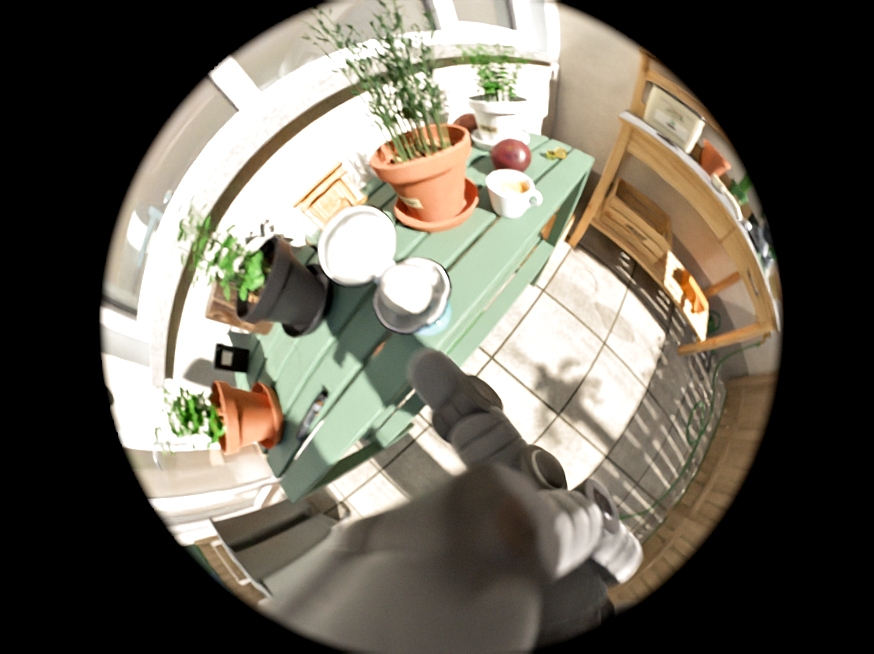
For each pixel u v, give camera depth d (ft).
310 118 0.501
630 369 2.276
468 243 0.816
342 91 0.465
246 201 0.577
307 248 1.073
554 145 0.898
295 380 0.827
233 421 0.462
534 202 0.659
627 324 2.468
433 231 0.833
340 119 0.636
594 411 2.302
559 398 2.518
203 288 0.576
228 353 0.807
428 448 2.744
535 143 0.932
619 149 0.937
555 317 2.838
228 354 0.806
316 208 0.884
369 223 0.580
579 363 2.570
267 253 0.669
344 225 0.535
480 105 0.631
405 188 0.612
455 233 0.824
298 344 0.910
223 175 0.313
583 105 1.191
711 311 1.310
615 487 1.705
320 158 0.771
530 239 0.752
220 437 0.460
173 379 0.421
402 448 2.821
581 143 1.984
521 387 2.704
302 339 0.877
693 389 1.553
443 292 0.619
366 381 0.738
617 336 2.482
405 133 0.582
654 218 1.725
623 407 2.152
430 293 0.567
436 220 0.827
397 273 0.510
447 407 0.239
